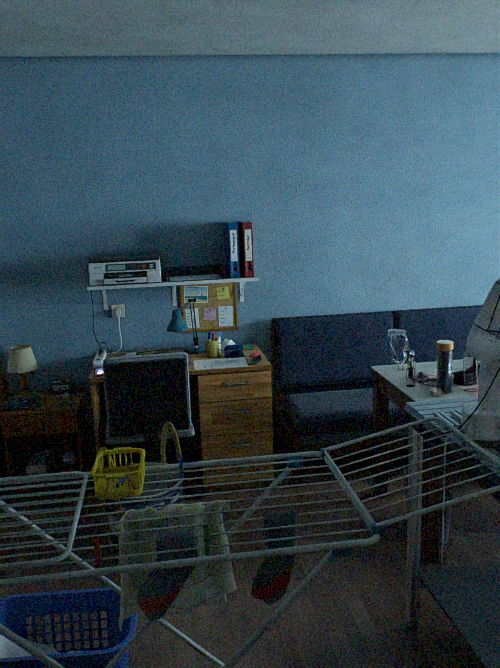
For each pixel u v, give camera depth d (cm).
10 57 369.0
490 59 408.5
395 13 308.3
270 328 422.7
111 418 333.6
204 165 396.2
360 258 422.1
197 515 166.1
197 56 383.2
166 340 414.4
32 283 395.5
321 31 337.3
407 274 428.9
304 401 398.6
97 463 179.0
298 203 409.1
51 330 402.7
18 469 398.9
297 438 374.3
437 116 410.8
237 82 389.4
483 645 209.6
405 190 417.4
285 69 391.9
